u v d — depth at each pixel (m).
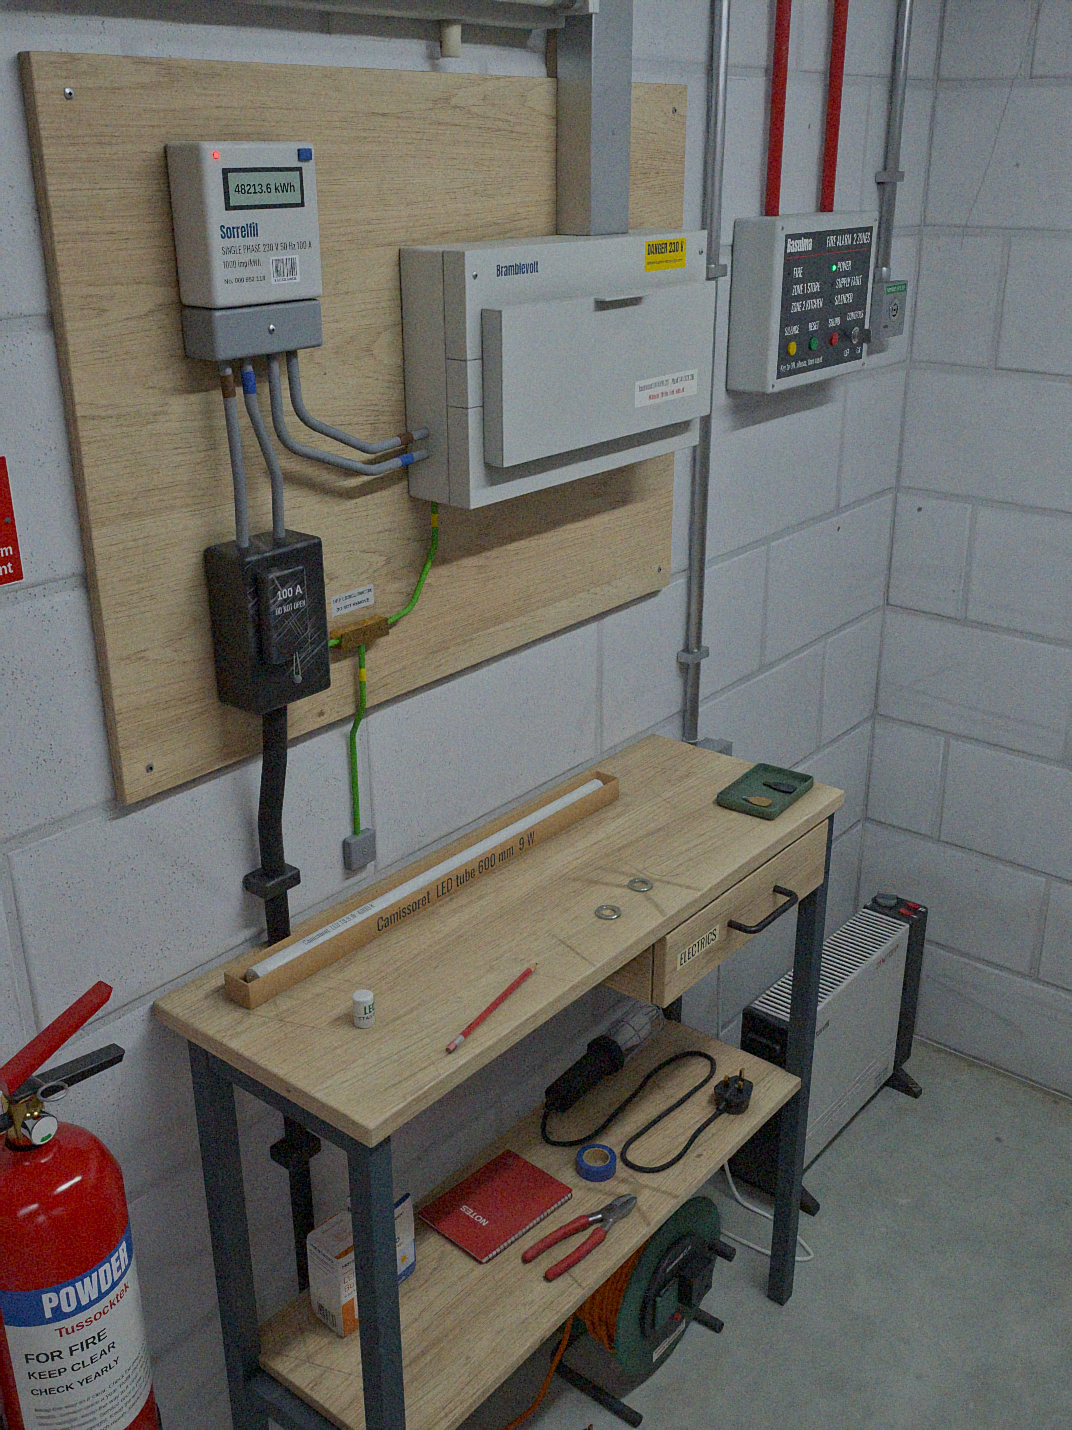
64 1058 1.358
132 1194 1.476
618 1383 2.072
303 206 1.247
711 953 1.686
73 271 1.145
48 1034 1.215
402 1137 1.825
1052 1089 2.709
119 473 1.225
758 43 1.862
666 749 2.011
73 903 1.321
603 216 1.585
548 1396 2.051
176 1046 1.471
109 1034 1.395
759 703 2.321
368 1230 1.301
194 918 1.447
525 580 1.715
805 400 2.196
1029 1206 2.415
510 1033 1.380
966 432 2.423
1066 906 2.570
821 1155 2.538
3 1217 1.181
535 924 1.561
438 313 1.410
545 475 1.548
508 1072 1.988
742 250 1.917
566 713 1.886
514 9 1.428
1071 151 2.180
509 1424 1.995
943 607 2.547
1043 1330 2.163
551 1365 2.036
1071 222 2.211
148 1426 1.341
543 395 1.468
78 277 1.149
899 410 2.469
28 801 1.256
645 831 1.772
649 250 1.597
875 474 2.456
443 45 1.398
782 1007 2.305
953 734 2.614
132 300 1.194
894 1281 2.257
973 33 2.219
